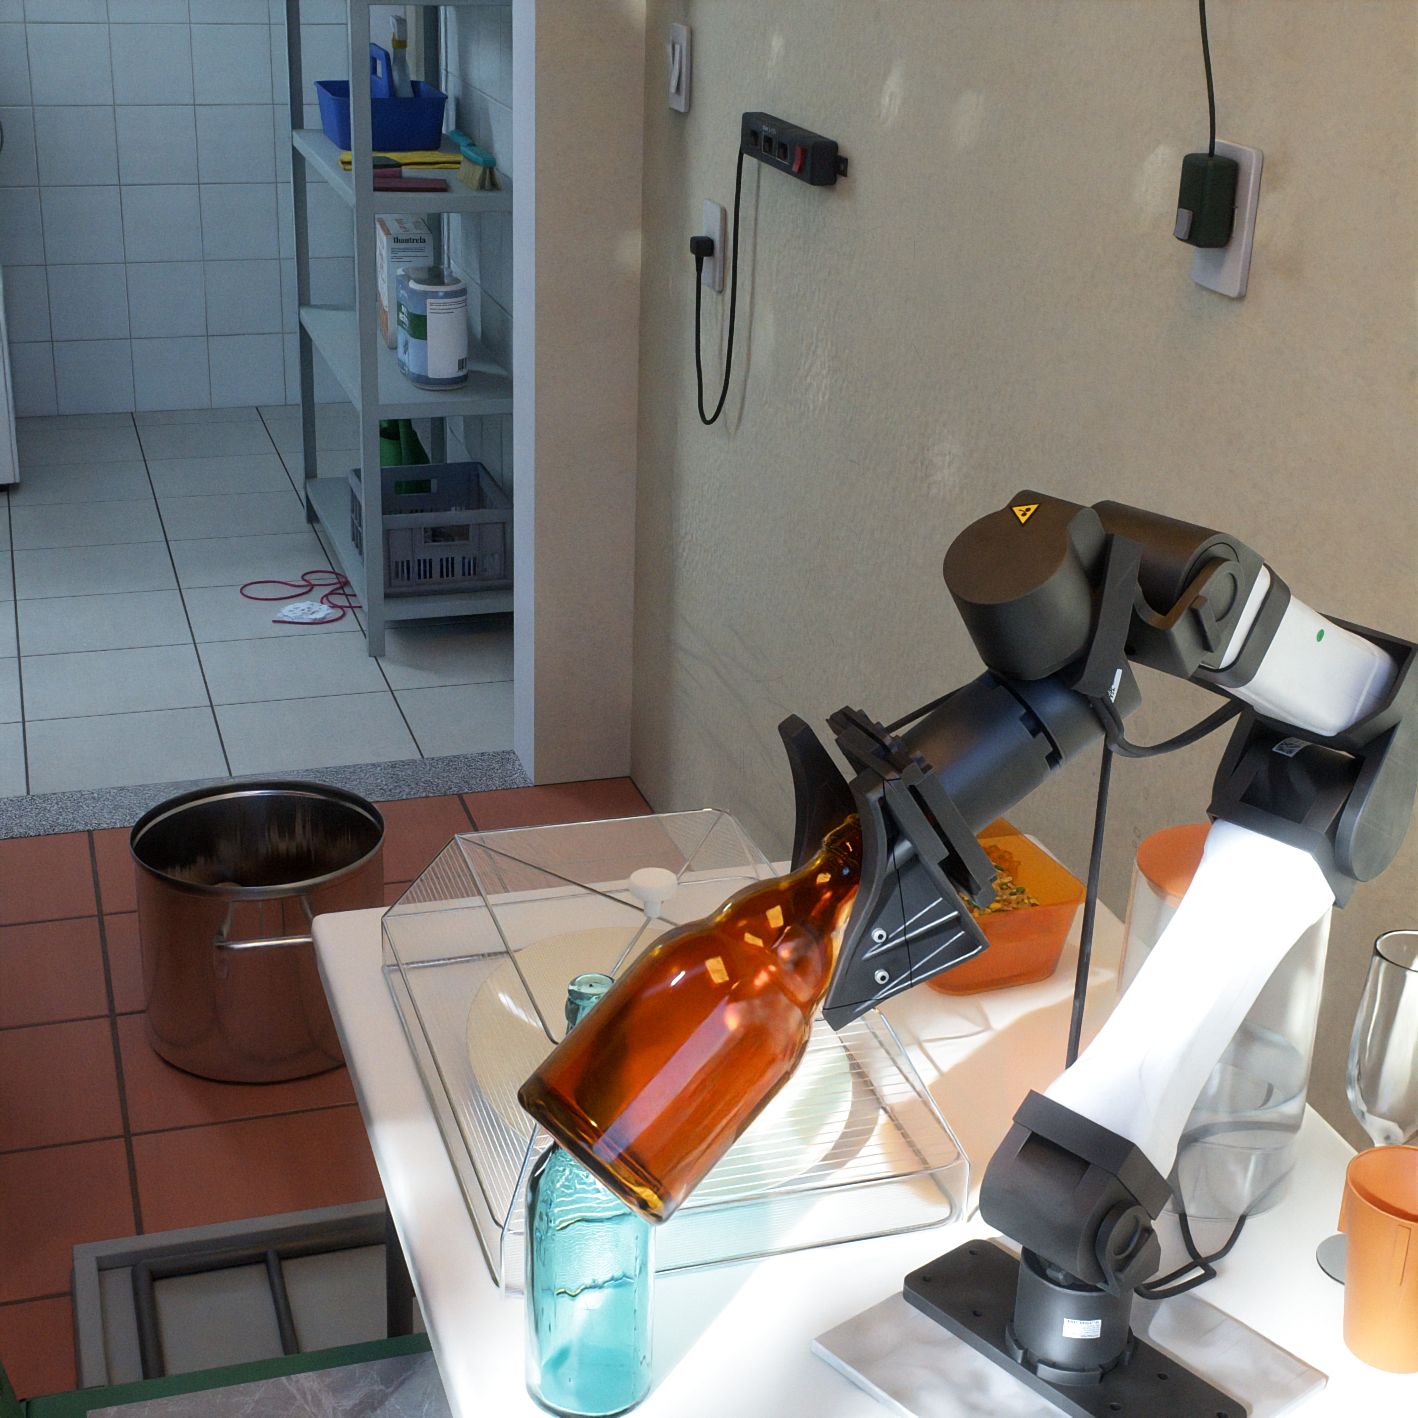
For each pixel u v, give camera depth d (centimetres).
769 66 277.3
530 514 354.5
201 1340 230.3
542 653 361.4
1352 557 164.4
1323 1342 124.8
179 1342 229.9
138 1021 295.0
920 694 247.7
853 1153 140.9
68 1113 273.9
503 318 438.7
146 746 380.0
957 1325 122.5
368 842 294.9
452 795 365.4
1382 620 161.4
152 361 580.3
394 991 157.0
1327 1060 173.7
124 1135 270.1
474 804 362.4
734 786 318.3
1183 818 192.5
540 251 335.8
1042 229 208.6
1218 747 185.7
